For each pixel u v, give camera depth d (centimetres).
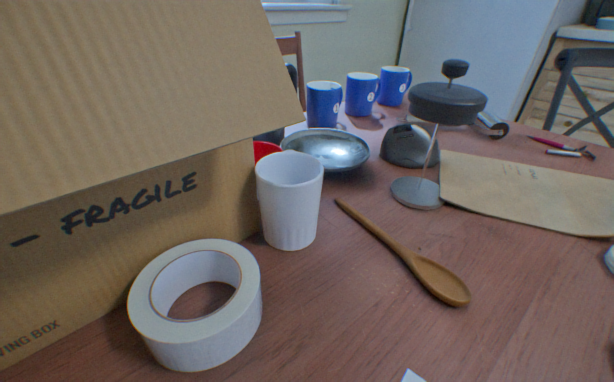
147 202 26.6
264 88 21.4
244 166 32.6
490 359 26.2
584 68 144.0
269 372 24.8
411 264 33.8
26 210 20.7
